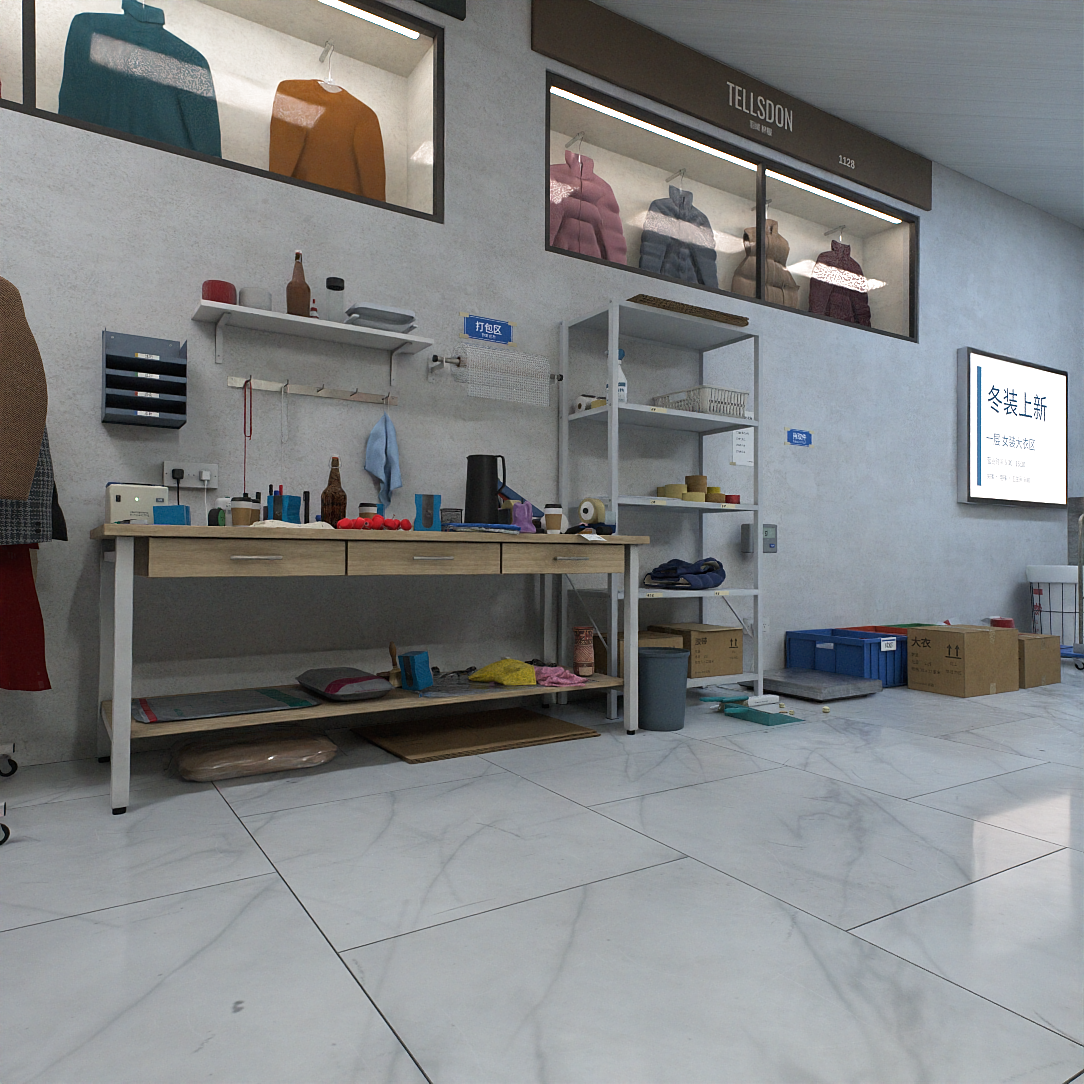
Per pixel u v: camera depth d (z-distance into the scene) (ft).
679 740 9.398
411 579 10.526
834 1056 3.508
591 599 12.125
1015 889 5.288
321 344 9.914
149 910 4.897
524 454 11.504
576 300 12.038
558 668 9.775
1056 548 19.850
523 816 6.633
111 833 6.237
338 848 5.905
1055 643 13.994
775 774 7.968
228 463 9.303
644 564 12.702
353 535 7.677
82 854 5.809
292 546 7.432
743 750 8.940
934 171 17.168
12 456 6.307
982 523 18.069
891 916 4.861
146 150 8.892
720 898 5.080
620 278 12.504
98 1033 3.663
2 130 8.190
